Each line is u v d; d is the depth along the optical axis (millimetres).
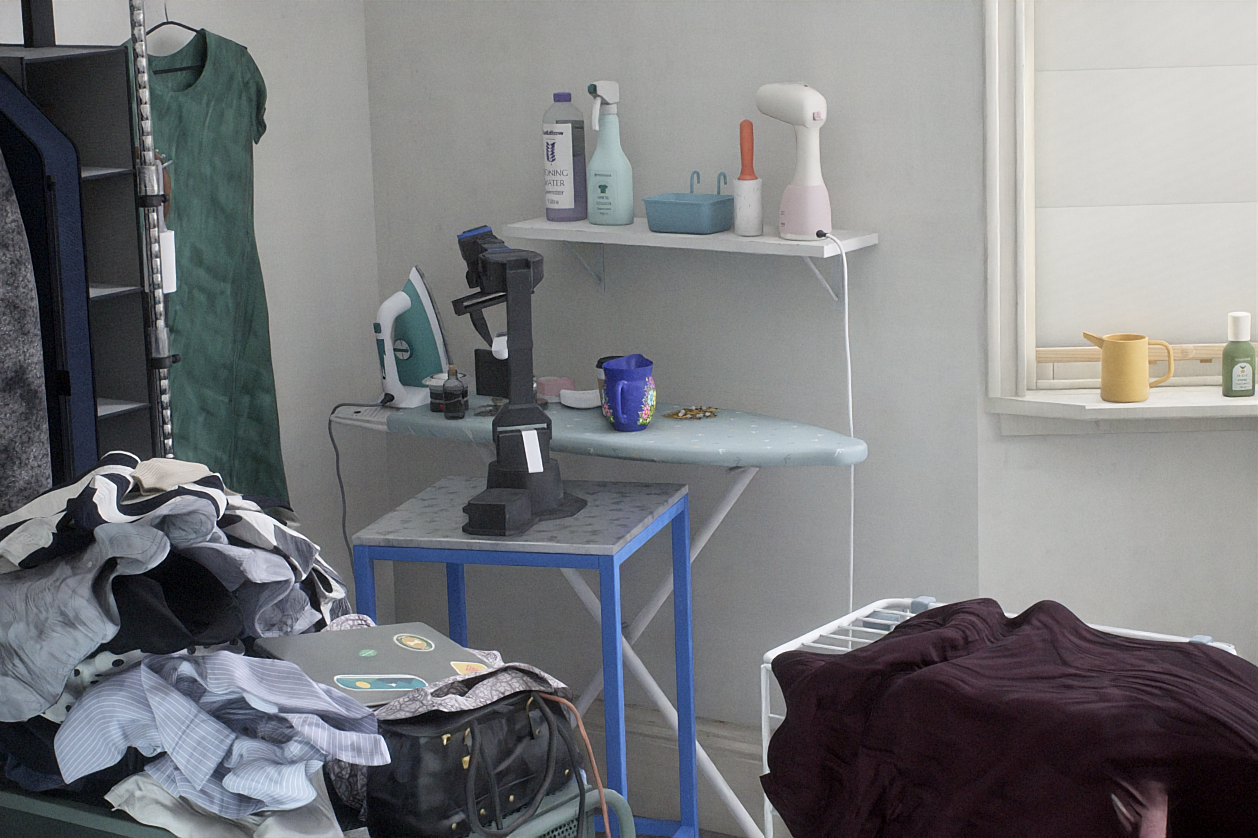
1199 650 3914
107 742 3603
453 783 3521
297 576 3817
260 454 5479
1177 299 5056
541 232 5339
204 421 5337
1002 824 3717
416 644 3845
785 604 5408
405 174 5751
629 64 5382
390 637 3847
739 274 5328
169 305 5231
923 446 5166
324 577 3971
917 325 5126
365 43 5747
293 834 3444
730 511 5442
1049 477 5108
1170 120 4993
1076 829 3626
